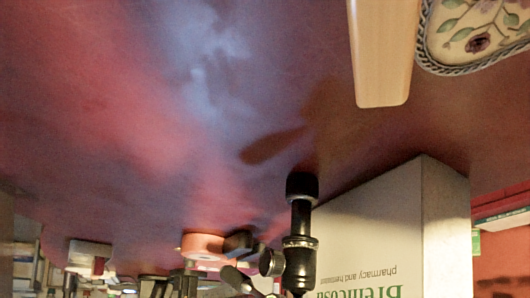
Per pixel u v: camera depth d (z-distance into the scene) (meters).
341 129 0.233
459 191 0.297
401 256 0.268
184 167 0.302
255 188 0.346
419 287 0.250
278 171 0.304
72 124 0.238
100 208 0.430
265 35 0.157
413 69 0.176
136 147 0.268
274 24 0.151
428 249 0.257
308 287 0.294
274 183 0.332
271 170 0.302
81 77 0.190
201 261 0.623
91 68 0.182
